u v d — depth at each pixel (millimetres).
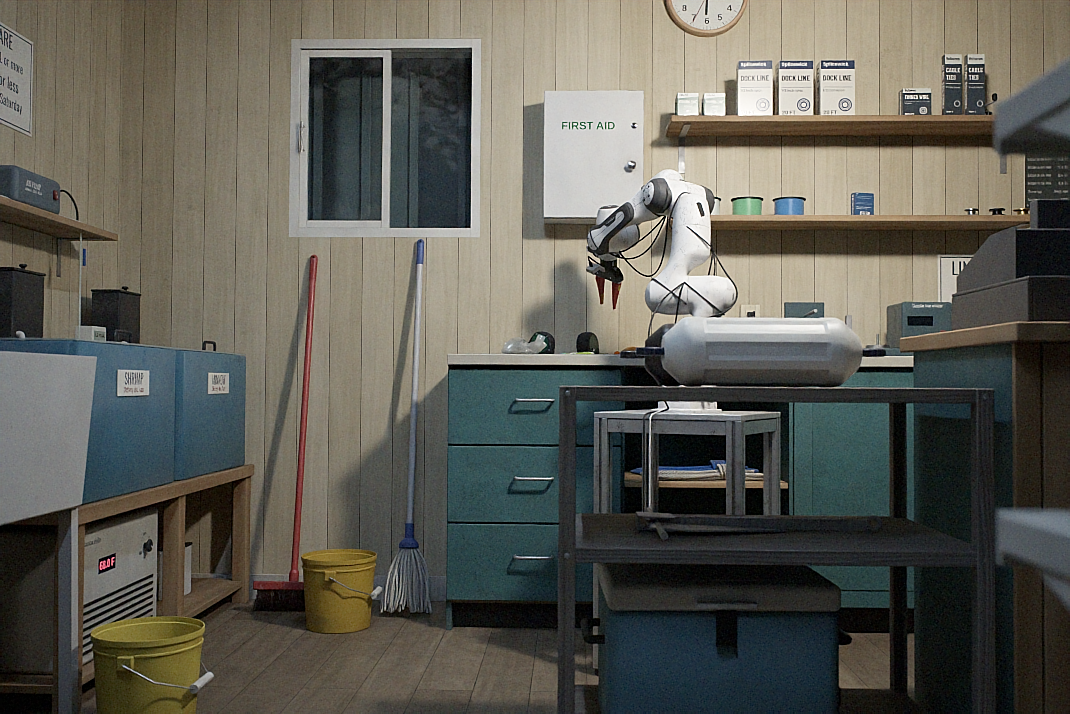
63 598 2302
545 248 3803
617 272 3517
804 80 3594
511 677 2794
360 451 3803
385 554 3790
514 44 3826
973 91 3574
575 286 3796
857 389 1885
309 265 3827
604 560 1891
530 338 3548
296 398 3815
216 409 3429
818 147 3783
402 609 3482
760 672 1985
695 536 2045
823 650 1987
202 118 3854
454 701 2580
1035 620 1858
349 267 3822
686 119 3579
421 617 3505
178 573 3078
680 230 2912
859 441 3279
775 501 2941
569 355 3297
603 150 3655
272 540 3804
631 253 3793
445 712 2493
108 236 3372
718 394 1893
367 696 2617
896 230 3761
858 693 2336
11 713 2466
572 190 3655
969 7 3780
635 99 3657
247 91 3851
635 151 3652
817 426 3284
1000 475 1930
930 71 3778
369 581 3334
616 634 1990
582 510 3302
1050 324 1816
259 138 3845
